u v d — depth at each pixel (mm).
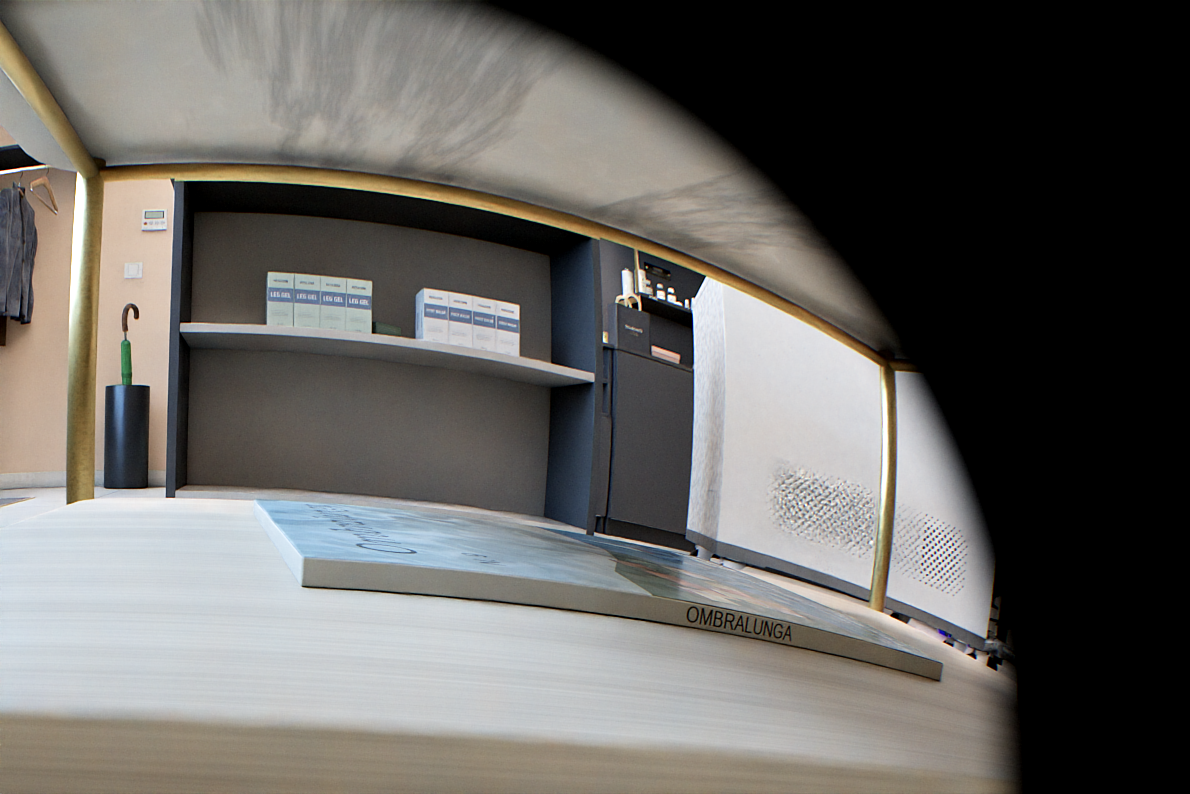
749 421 1284
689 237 331
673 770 95
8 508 2250
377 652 127
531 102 223
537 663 128
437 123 278
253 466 1582
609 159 260
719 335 1282
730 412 1304
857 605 425
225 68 240
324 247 1350
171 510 380
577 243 1134
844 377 1071
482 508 1547
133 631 135
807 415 1182
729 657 152
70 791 103
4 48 187
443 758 97
